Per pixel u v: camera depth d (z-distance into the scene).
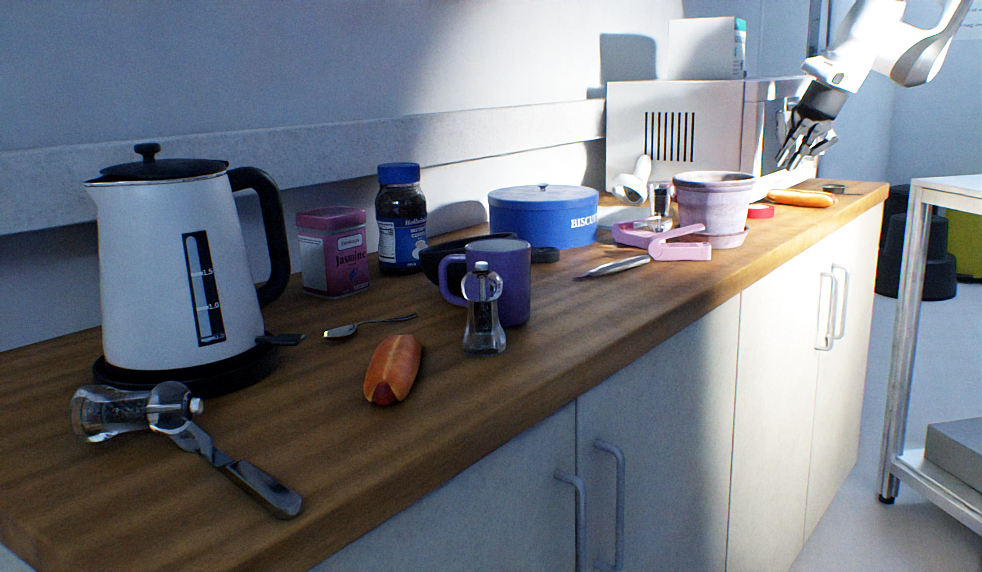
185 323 0.736
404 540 0.642
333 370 0.813
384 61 1.315
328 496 0.570
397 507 0.614
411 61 1.366
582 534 0.820
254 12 1.104
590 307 1.003
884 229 4.515
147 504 0.566
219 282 0.753
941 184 1.854
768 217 1.548
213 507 0.559
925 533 2.015
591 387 0.845
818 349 1.617
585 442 0.872
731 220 1.288
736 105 1.619
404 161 1.315
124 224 0.717
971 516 1.849
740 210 1.289
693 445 1.141
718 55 1.671
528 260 0.929
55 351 0.892
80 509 0.561
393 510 0.611
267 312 1.019
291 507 0.539
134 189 0.711
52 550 0.521
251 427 0.686
